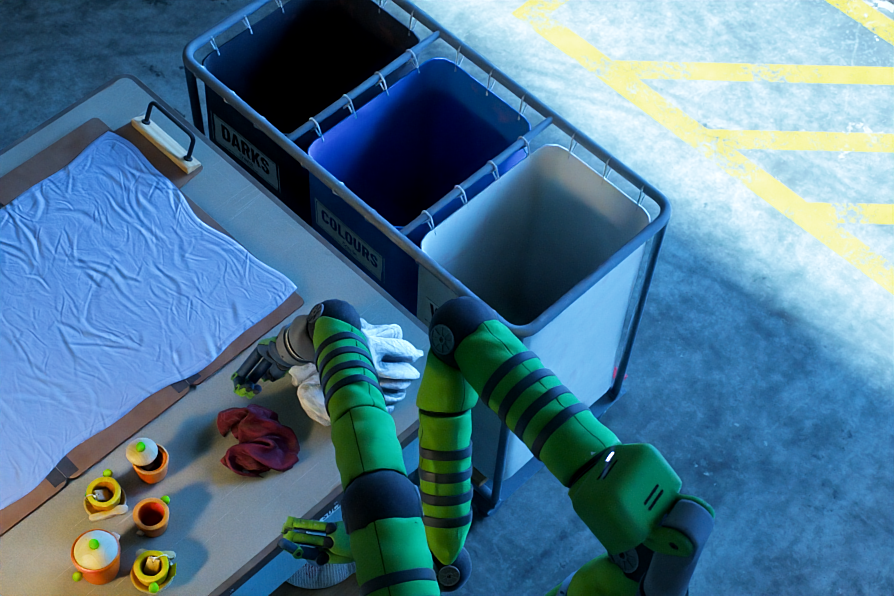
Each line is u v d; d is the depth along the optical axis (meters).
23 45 4.249
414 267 3.093
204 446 2.623
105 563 2.424
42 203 2.876
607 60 4.296
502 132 3.209
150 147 2.958
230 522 2.548
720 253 3.952
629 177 3.002
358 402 2.114
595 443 2.150
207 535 2.534
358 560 2.008
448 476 2.342
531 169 3.114
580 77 4.259
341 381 2.160
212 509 2.560
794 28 4.387
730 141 4.153
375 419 2.092
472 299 2.285
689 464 3.619
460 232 3.046
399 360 2.710
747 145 4.148
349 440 2.076
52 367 2.685
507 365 2.215
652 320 3.834
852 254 3.964
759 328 3.832
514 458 3.272
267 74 3.368
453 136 3.370
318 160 3.123
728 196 4.053
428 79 3.237
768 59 4.320
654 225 2.936
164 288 2.782
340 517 2.707
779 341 3.813
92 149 2.948
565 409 2.177
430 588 1.986
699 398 3.717
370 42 3.383
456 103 3.278
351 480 2.050
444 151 3.430
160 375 2.682
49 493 2.556
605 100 4.217
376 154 3.263
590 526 1.588
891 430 3.688
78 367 2.687
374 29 3.338
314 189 3.107
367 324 2.751
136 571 2.457
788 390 3.738
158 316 2.750
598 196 3.088
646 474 1.565
